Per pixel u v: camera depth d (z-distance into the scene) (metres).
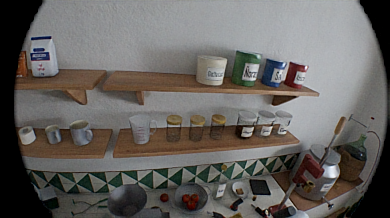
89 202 0.941
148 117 0.889
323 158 0.814
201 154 1.102
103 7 0.626
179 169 1.099
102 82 0.752
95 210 0.903
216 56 0.774
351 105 1.346
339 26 0.957
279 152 1.318
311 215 1.218
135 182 1.053
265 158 1.289
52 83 0.512
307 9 0.854
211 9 0.740
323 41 0.973
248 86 0.768
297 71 0.834
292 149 1.351
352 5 0.914
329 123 1.352
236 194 1.107
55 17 0.584
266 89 0.766
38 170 0.842
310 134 1.335
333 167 1.069
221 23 0.778
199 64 0.702
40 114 0.725
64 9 0.584
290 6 0.824
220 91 0.692
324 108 1.245
